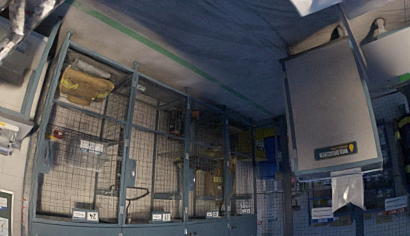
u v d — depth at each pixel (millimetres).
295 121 1644
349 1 909
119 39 1874
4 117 1054
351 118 1381
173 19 1680
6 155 1362
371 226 3735
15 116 1114
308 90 1644
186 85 2683
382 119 3926
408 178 1602
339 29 1620
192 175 2392
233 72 2413
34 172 1263
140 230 1753
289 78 1778
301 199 4957
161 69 2350
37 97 1848
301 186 3751
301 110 1637
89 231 1423
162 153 2705
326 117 1499
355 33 1741
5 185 1410
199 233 2244
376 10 1455
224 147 3021
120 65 2030
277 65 2274
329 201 4233
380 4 889
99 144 1866
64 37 1783
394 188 3383
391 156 3931
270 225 4526
